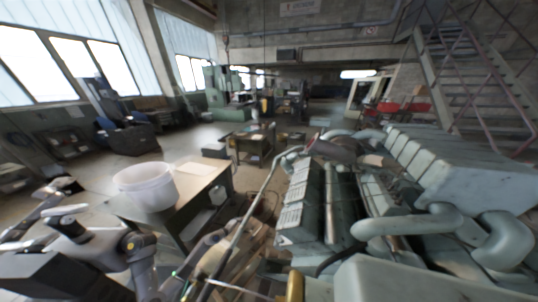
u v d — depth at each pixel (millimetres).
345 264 321
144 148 3746
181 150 3964
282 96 6882
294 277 390
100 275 693
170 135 5079
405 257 573
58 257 563
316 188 886
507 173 442
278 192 2444
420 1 5281
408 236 777
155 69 5095
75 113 3561
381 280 275
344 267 317
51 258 544
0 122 2732
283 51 6724
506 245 450
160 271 1247
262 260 1100
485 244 485
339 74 15668
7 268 514
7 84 2784
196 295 1274
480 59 3416
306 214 661
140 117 3751
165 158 3557
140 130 3570
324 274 653
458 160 521
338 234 604
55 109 3280
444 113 2913
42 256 549
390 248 567
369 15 5756
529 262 519
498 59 3267
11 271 506
